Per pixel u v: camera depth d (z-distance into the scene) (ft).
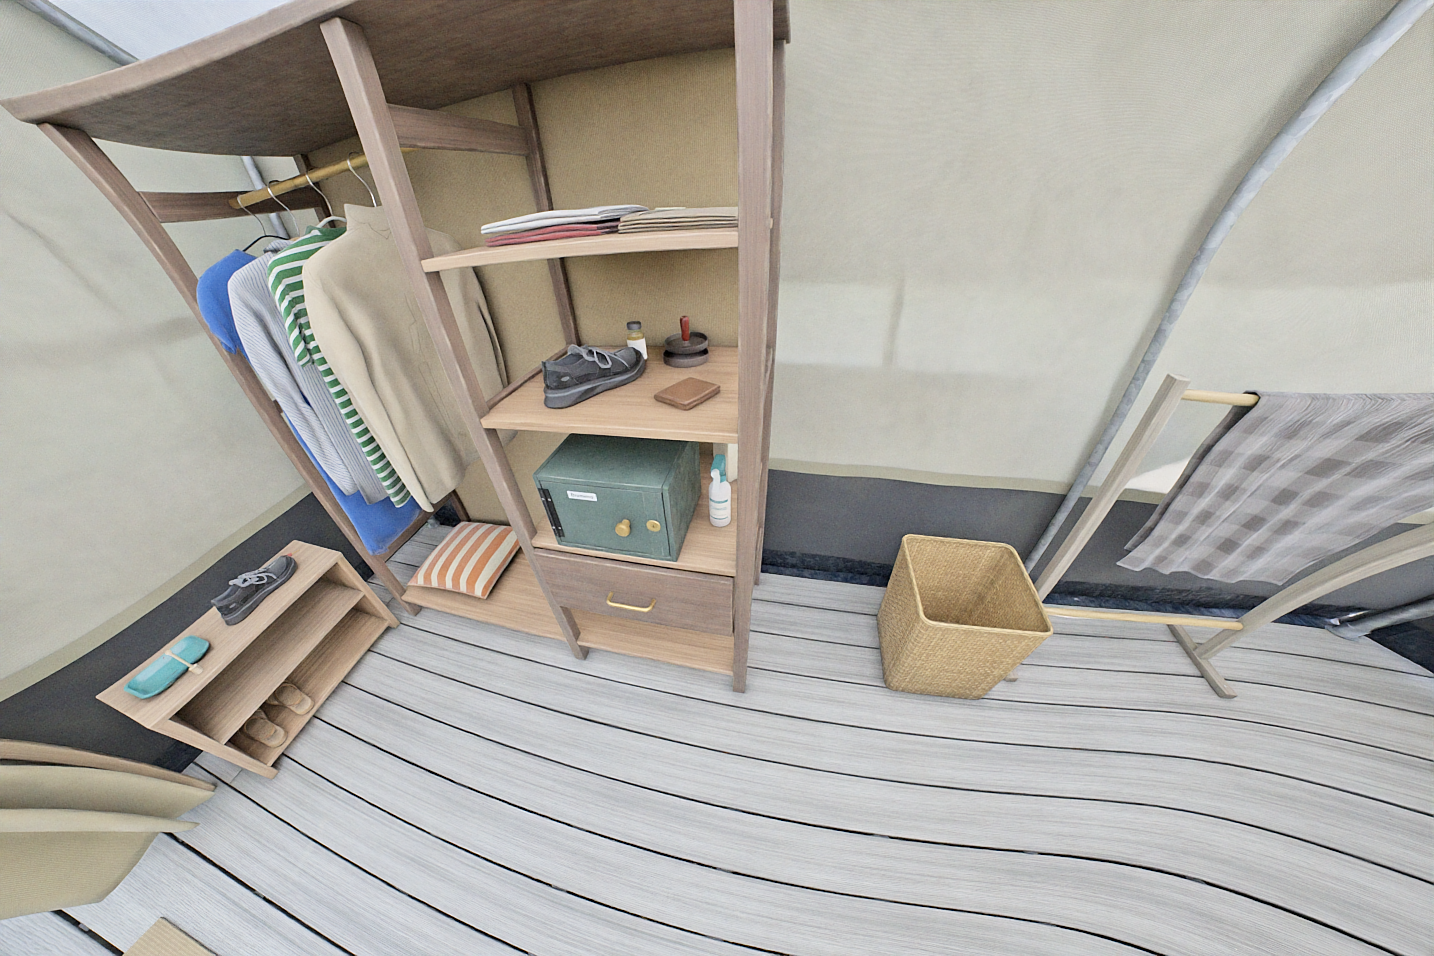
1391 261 2.102
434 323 2.201
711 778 3.467
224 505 3.728
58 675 2.640
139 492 3.023
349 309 2.415
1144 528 2.982
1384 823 2.584
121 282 2.788
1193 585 3.970
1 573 2.421
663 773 3.526
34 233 2.427
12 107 1.882
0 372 2.359
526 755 3.690
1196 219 2.190
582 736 3.835
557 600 3.707
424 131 1.899
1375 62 1.747
